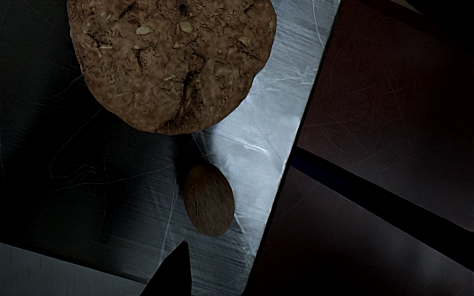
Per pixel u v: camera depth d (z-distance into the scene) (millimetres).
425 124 1207
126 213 165
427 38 1220
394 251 1168
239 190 175
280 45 182
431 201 1200
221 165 174
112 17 150
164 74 151
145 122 153
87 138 163
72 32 153
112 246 163
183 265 117
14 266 719
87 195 162
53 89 161
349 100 1158
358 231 1147
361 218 1150
